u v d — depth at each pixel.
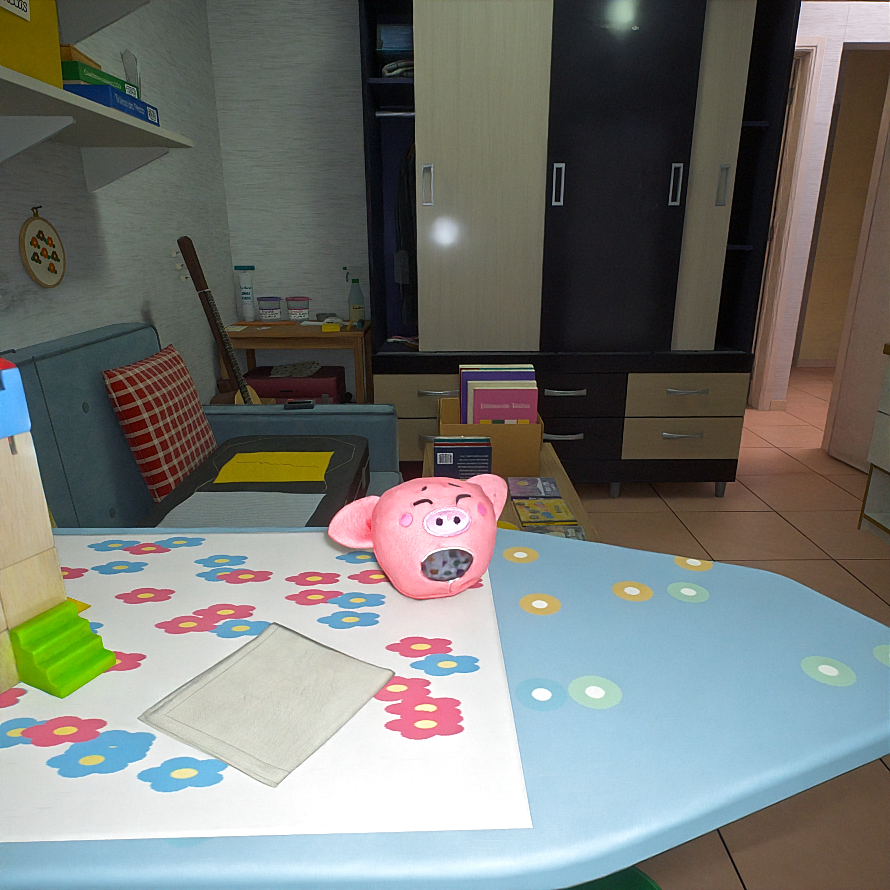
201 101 2.714
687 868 1.190
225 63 2.841
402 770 0.309
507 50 2.354
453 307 2.634
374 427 1.979
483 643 0.405
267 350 3.232
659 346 2.665
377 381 2.670
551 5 2.312
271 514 1.354
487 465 1.603
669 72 2.356
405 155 2.747
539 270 2.593
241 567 0.499
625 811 0.287
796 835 1.256
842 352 3.359
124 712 0.347
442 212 2.521
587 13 2.296
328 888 0.262
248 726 0.334
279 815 0.285
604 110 2.392
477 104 2.407
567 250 2.543
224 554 0.519
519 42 2.346
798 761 0.315
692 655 0.394
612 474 2.809
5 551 0.352
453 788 0.299
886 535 2.448
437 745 0.324
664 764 0.312
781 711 0.347
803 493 2.928
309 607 0.445
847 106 5.131
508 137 2.442
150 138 1.647
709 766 0.311
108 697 0.358
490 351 2.747
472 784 0.301
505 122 2.426
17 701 0.355
